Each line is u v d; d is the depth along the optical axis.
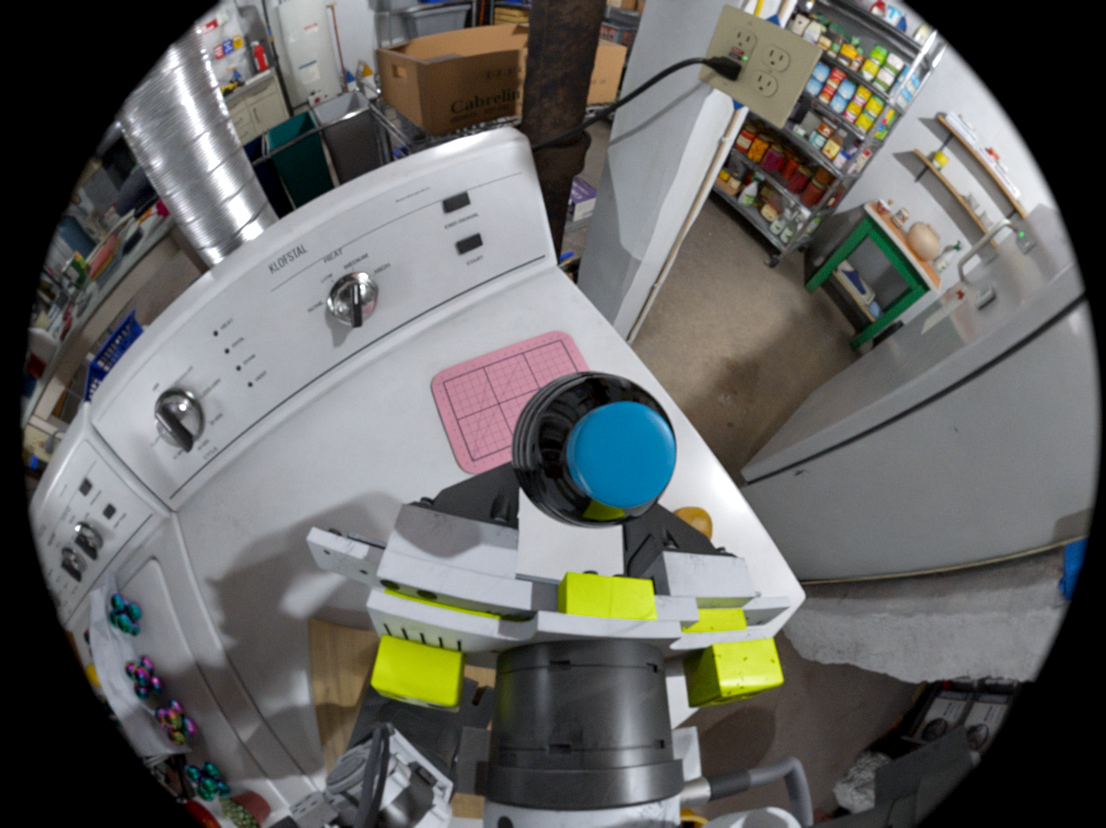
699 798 0.062
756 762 0.949
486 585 0.104
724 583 0.127
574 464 0.082
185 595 0.267
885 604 0.722
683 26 0.244
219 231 0.248
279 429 0.375
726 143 0.431
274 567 0.318
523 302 0.471
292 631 0.296
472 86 0.466
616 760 0.062
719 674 0.091
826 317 1.831
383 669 0.090
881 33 0.500
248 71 1.060
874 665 0.715
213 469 0.325
